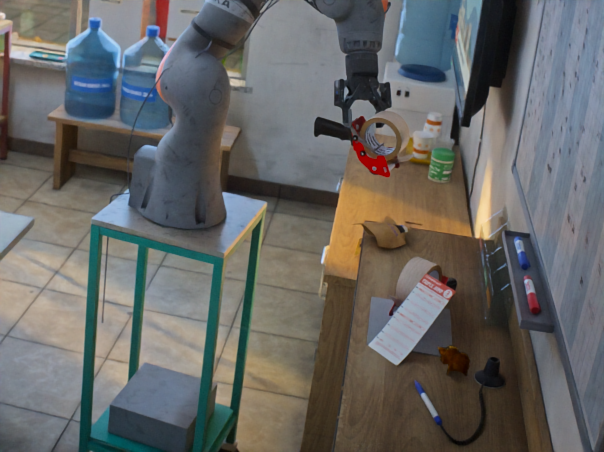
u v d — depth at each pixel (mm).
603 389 1197
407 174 3391
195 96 2392
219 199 2534
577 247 1495
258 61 4934
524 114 2242
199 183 2479
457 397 1711
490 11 2553
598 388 1222
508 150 2526
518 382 1765
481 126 3227
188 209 2473
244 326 2777
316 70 4881
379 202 3118
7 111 5142
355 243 2797
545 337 1683
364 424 1612
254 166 5072
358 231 2882
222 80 2420
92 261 2506
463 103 2627
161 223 2480
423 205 3124
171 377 2823
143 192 2548
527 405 1643
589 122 1553
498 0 2560
